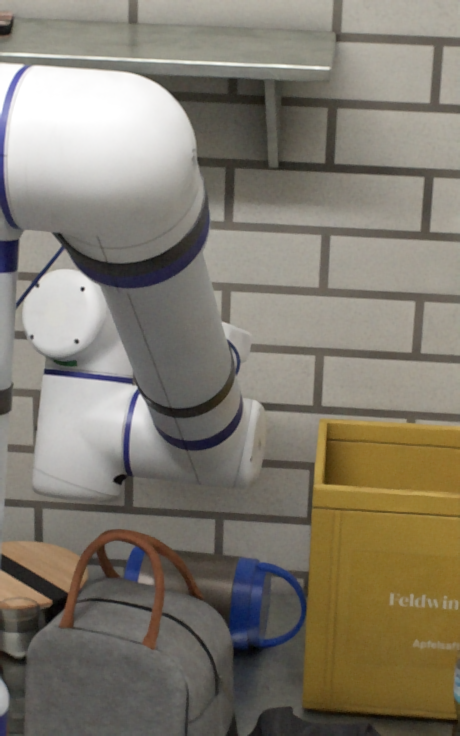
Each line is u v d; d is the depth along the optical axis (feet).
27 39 6.604
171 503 7.761
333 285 7.327
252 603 7.174
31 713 6.464
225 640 6.503
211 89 7.067
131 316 5.096
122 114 4.394
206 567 7.245
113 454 6.183
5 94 4.457
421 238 7.220
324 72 6.278
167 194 4.482
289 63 6.312
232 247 7.303
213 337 5.385
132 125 4.391
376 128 7.068
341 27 6.932
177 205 4.571
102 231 4.534
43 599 7.112
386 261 7.269
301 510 7.720
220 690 6.465
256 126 7.107
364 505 6.546
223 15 6.954
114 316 5.202
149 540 6.330
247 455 6.084
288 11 6.927
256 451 6.179
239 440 6.044
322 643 6.776
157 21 6.985
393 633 6.732
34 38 6.627
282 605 7.748
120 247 4.618
